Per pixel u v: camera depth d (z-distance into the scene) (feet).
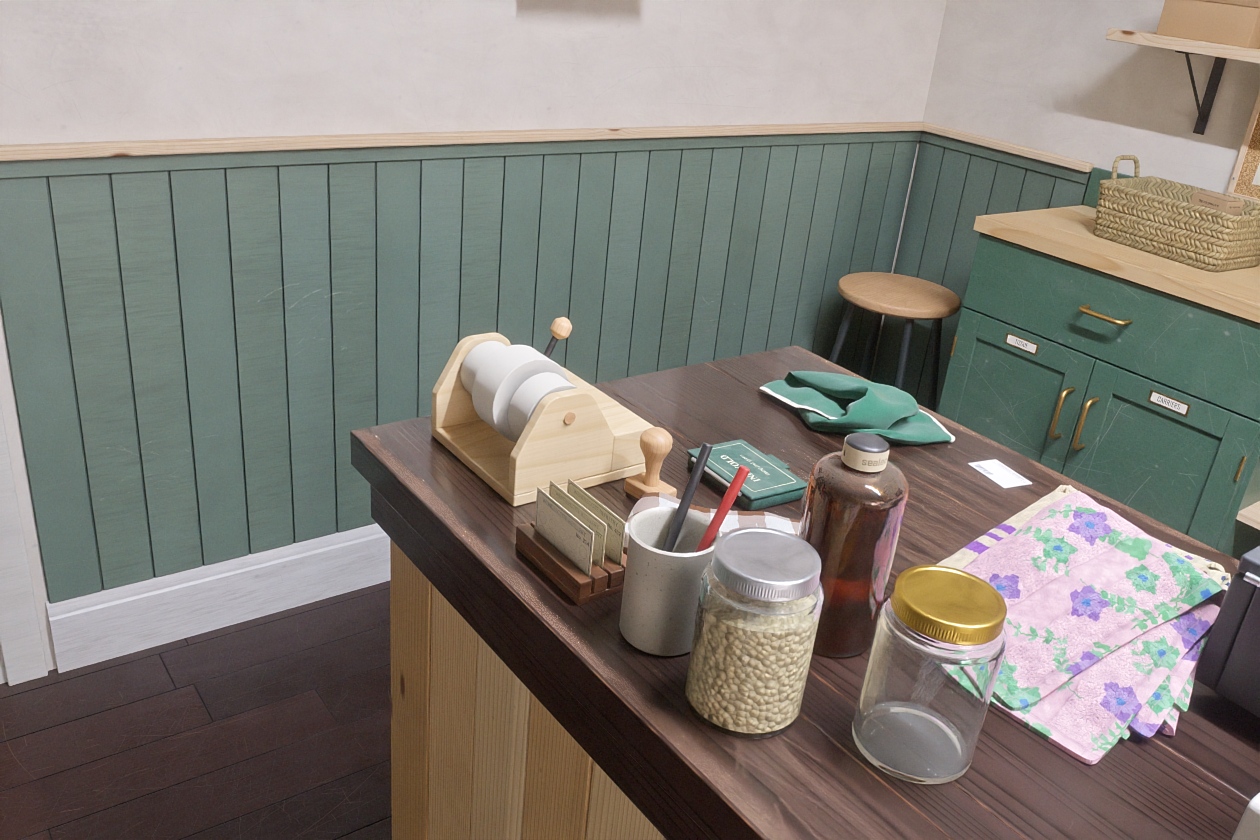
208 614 7.207
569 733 2.841
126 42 5.598
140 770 6.046
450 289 7.374
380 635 7.411
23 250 5.665
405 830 4.216
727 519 3.252
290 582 7.505
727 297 9.046
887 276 9.339
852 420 3.847
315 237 6.635
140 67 5.687
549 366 3.348
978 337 7.949
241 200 6.264
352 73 6.397
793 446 3.804
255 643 7.192
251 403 6.815
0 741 6.131
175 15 5.688
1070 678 2.556
